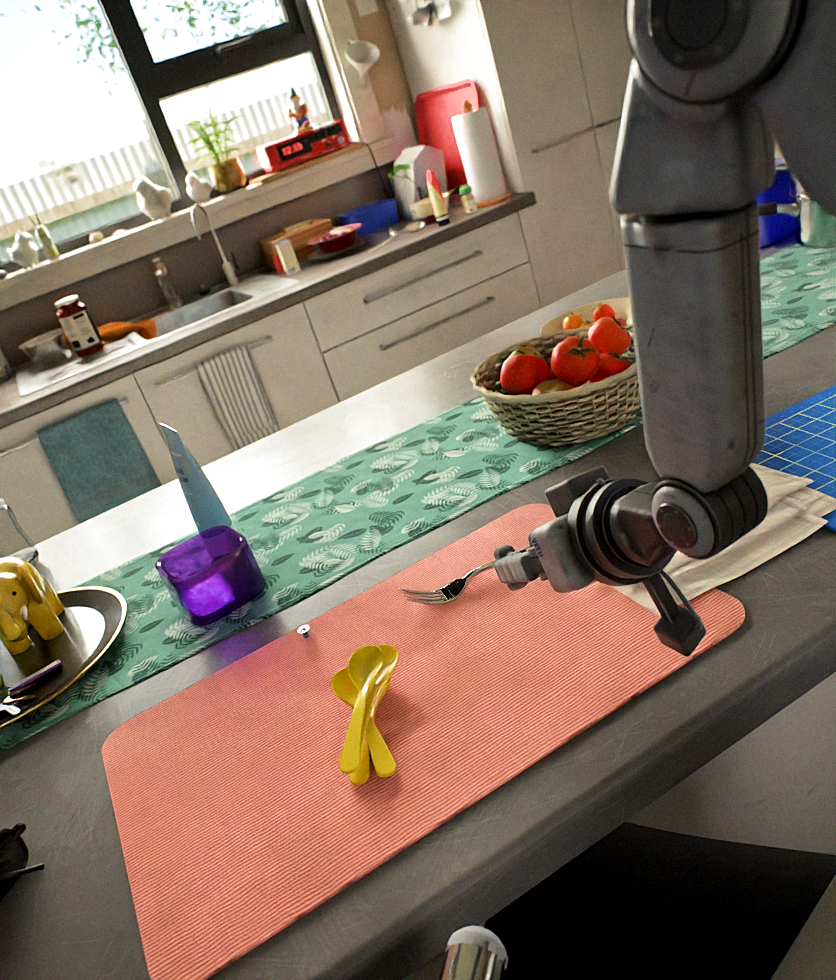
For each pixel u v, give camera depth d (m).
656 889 0.826
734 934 0.772
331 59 2.801
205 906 0.550
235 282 2.713
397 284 2.453
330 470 1.150
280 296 2.295
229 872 0.569
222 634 0.853
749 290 0.380
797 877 0.814
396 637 0.751
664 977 0.747
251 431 2.332
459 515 0.921
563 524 0.541
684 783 1.044
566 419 0.953
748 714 0.580
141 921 0.555
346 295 2.395
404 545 0.901
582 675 0.633
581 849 0.543
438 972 0.945
